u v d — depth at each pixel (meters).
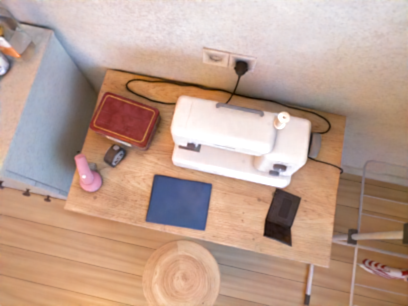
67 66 1.253
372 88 1.056
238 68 1.043
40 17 1.070
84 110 1.474
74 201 1.163
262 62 1.047
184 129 0.933
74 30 1.102
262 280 1.802
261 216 1.150
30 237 1.858
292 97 1.226
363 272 1.811
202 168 1.125
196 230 1.139
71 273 1.812
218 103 0.924
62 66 1.218
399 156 1.559
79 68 1.378
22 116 1.030
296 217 1.149
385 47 0.860
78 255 1.835
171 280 1.369
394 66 0.927
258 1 0.799
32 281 1.803
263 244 1.127
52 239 1.855
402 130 1.294
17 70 1.058
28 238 1.857
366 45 0.868
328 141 1.214
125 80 1.273
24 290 1.792
